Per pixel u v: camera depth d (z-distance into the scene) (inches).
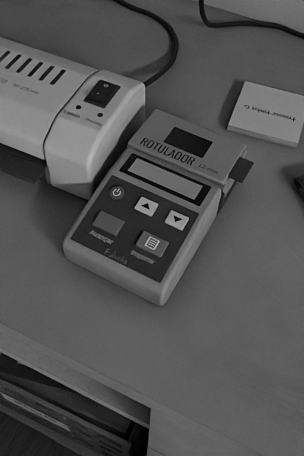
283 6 24.87
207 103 22.35
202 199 17.13
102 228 16.69
